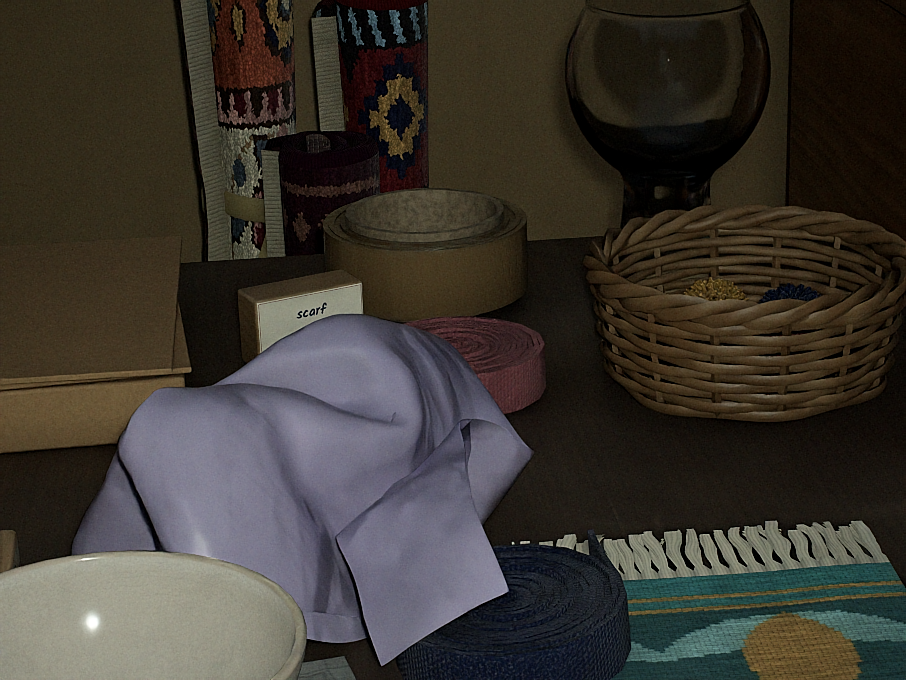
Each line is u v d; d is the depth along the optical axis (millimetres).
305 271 1195
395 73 1452
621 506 892
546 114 1724
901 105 1443
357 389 834
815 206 1676
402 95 1459
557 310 1122
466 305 1099
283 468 781
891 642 768
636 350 985
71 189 1701
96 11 1655
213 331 1108
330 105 1480
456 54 1699
